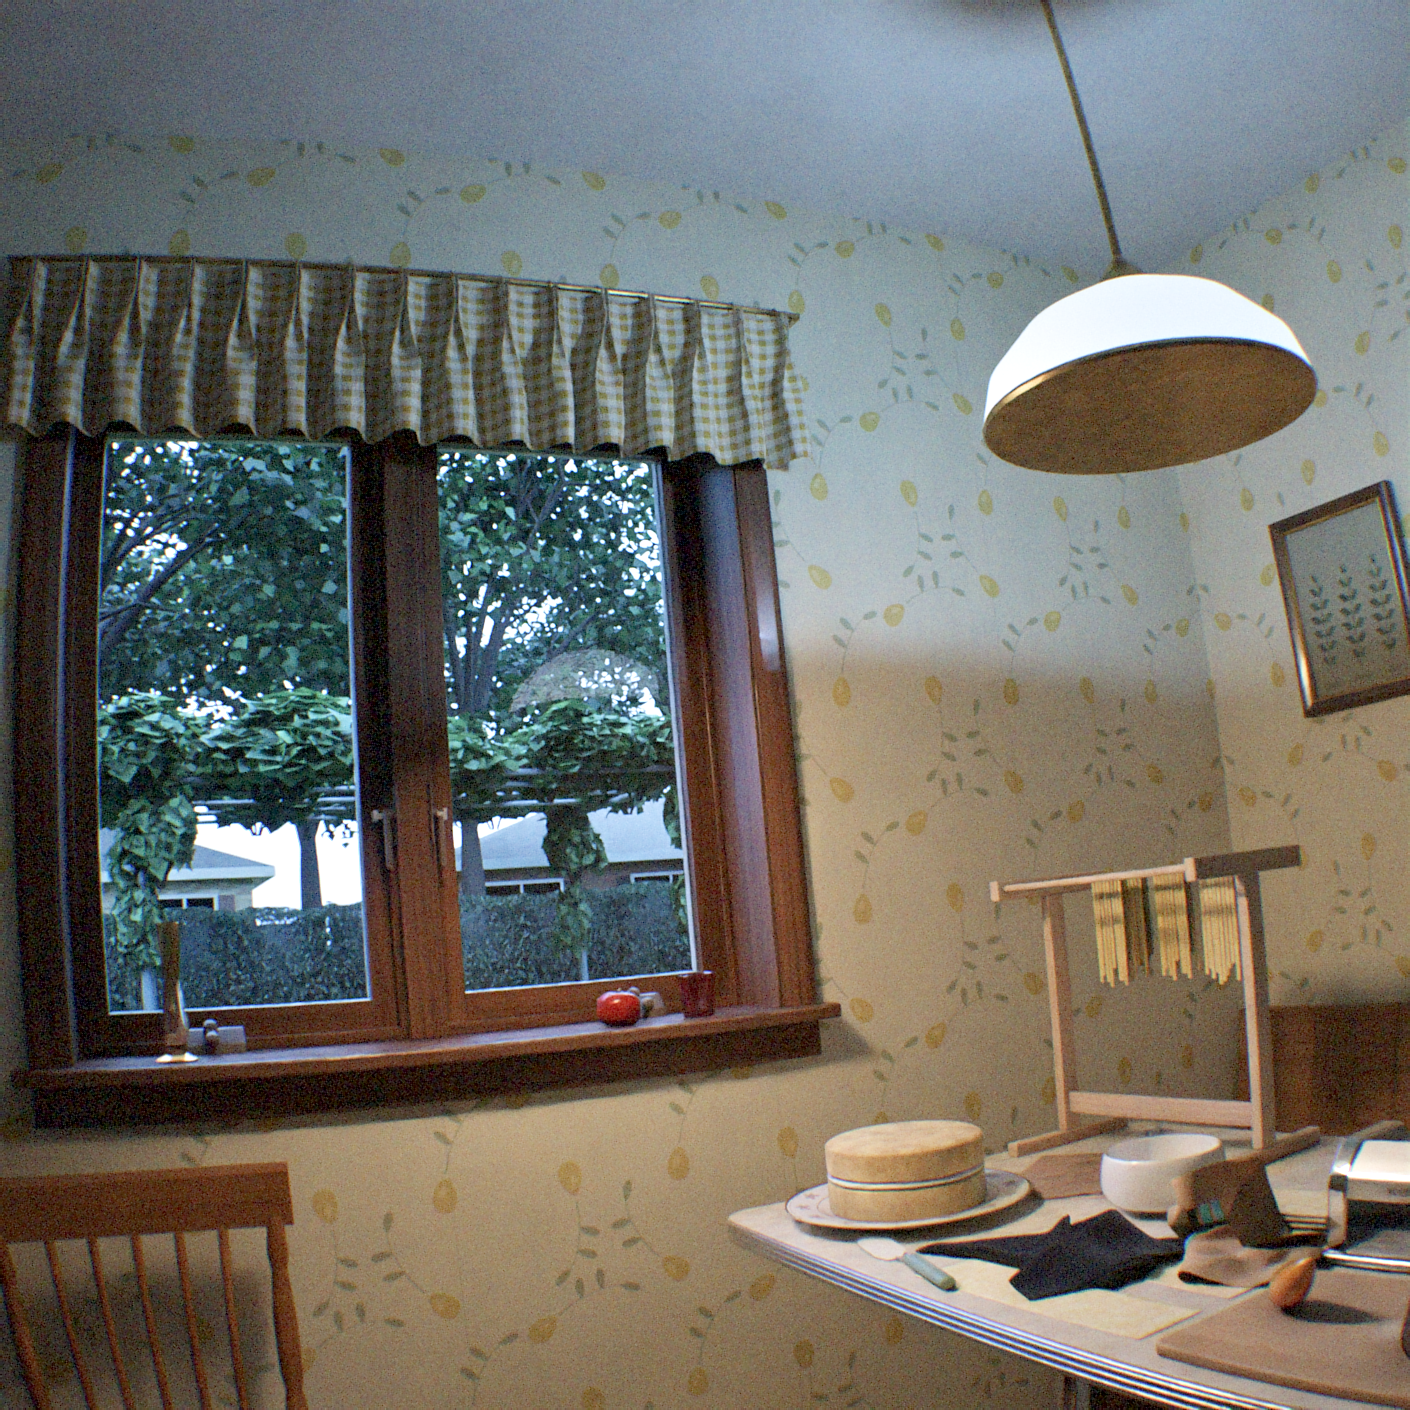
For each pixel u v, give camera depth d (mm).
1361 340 2047
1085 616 2347
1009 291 2428
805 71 1823
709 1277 1818
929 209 2276
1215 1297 1016
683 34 1710
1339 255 2068
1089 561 2377
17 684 1551
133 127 1726
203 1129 1566
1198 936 2336
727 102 1899
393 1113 1677
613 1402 1719
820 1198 1596
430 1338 1633
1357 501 2060
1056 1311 1064
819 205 2247
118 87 1612
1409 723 2004
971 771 2171
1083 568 2367
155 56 1561
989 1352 1992
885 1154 1462
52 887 1533
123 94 1633
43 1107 1468
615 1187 1786
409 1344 1619
